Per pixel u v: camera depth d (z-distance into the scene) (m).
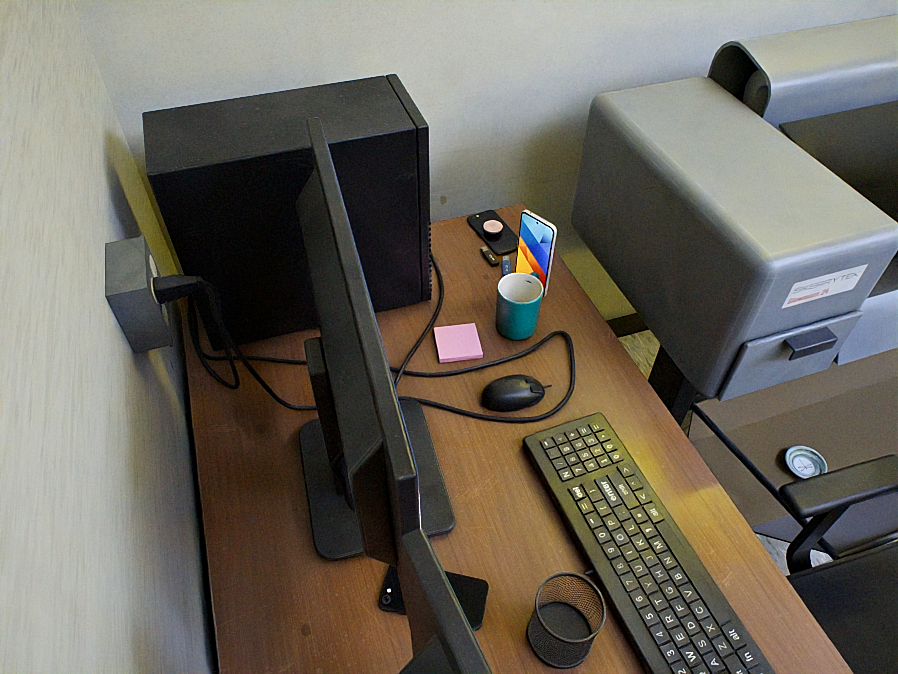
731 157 1.079
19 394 0.483
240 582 0.896
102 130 1.026
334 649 0.839
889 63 1.213
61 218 0.696
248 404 1.097
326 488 0.977
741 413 1.694
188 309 1.234
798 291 0.962
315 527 0.935
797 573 1.207
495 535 0.944
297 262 1.085
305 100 1.035
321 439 1.035
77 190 0.789
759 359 1.044
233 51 1.178
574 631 0.853
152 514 0.761
